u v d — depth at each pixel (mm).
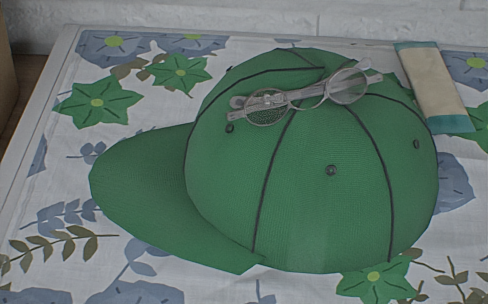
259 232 570
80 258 596
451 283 581
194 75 760
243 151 554
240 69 587
